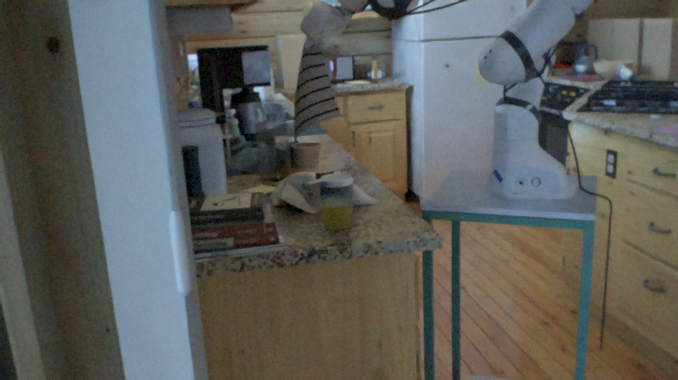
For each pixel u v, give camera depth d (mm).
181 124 1495
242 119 2299
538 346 2683
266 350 1324
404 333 1379
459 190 1709
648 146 2326
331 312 1331
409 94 4669
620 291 2580
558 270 3456
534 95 1599
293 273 1292
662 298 2322
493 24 4353
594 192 1627
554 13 1456
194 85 3178
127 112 760
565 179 1615
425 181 4551
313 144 2069
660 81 3396
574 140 2847
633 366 2490
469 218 1567
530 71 1554
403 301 1358
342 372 1373
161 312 831
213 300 1273
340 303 1330
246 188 1770
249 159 1948
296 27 4863
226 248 1255
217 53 2187
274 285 1291
